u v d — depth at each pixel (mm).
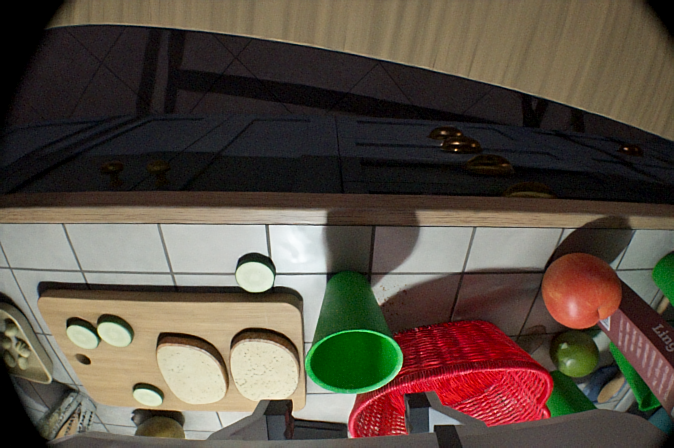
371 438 99
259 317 356
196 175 498
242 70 1031
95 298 330
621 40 288
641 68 303
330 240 334
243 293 357
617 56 296
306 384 448
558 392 449
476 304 396
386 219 326
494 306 400
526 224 341
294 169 555
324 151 634
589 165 678
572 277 321
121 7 247
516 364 318
